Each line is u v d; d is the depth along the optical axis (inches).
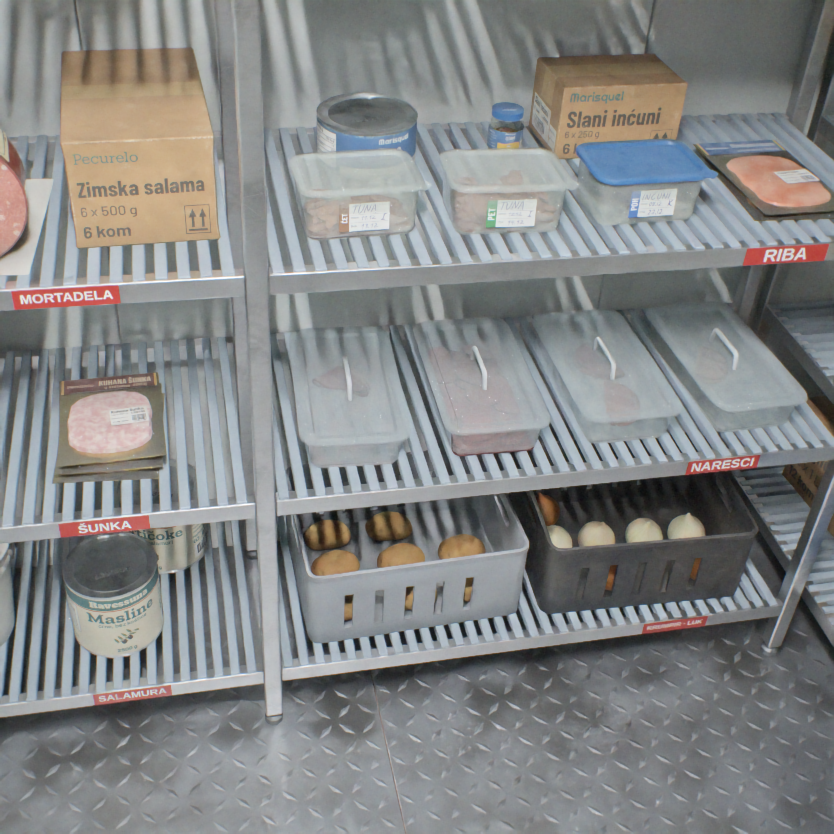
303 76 69.66
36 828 72.11
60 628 85.34
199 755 77.15
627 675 84.94
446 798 75.61
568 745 79.58
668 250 60.85
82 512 64.27
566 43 71.94
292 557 82.72
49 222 59.06
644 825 74.84
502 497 81.54
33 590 88.23
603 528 84.50
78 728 78.27
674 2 71.74
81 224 56.21
